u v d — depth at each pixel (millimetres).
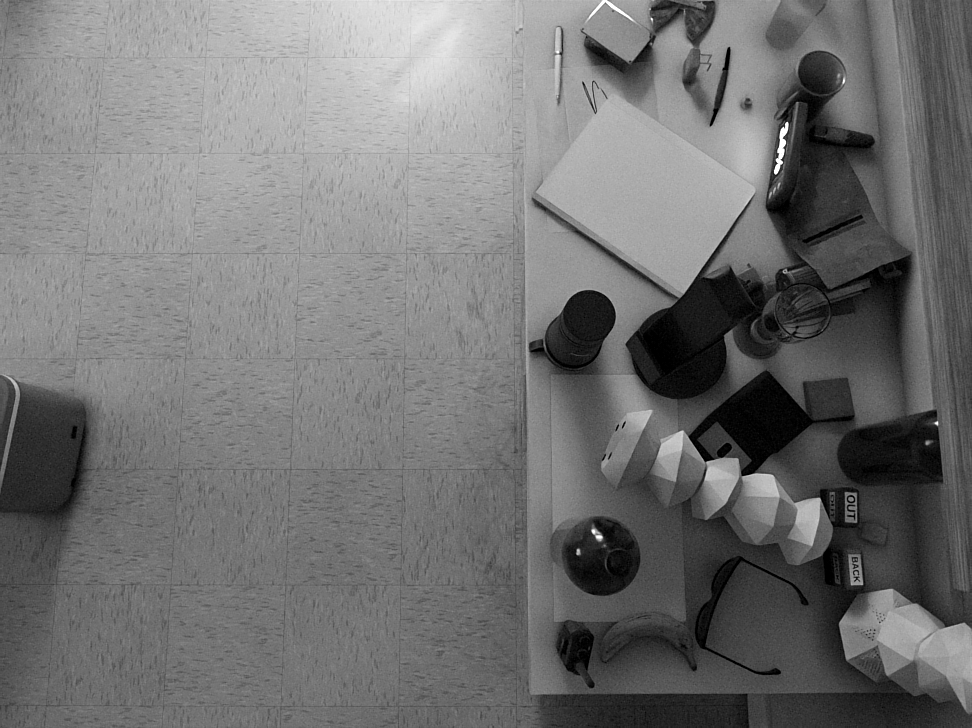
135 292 2232
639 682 1203
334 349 2207
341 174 2295
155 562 2106
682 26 1392
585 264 1316
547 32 1388
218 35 2370
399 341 2211
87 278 2239
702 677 1205
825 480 1257
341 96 2337
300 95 2337
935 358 803
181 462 2151
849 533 1243
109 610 2084
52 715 2039
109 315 2221
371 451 2159
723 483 1148
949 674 999
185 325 2217
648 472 1172
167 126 2319
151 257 2250
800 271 1257
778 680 1205
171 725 2036
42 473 1948
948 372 781
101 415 2172
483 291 2237
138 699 2046
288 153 2306
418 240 2262
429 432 2168
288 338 2212
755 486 1161
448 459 2156
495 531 2123
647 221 1321
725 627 1218
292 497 2137
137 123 2320
